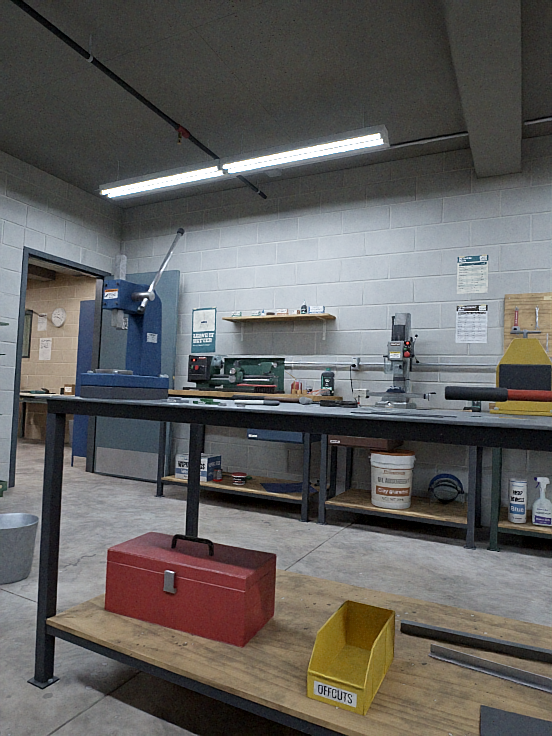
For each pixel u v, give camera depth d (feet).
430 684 3.850
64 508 11.469
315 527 10.773
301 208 13.964
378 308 12.791
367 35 8.339
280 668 4.009
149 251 16.450
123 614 4.822
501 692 3.763
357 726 3.321
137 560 4.787
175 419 4.090
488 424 2.932
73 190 15.213
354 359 12.804
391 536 10.289
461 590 7.473
